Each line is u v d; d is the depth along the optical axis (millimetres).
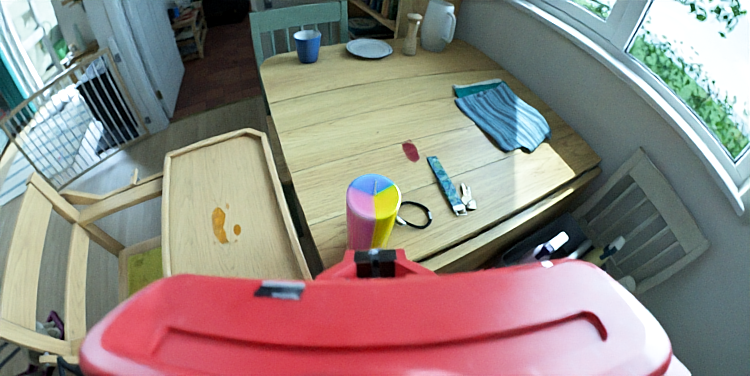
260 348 67
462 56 974
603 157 726
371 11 1202
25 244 218
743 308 265
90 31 1608
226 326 72
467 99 752
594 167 770
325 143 596
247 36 2551
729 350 279
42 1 1685
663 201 514
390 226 360
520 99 784
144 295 76
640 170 571
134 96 1257
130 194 467
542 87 871
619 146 659
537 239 844
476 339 68
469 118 716
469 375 57
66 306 284
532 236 734
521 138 673
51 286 769
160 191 489
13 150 1222
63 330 635
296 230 1267
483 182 579
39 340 175
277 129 609
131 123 1463
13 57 997
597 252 637
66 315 274
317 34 777
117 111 1204
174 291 86
